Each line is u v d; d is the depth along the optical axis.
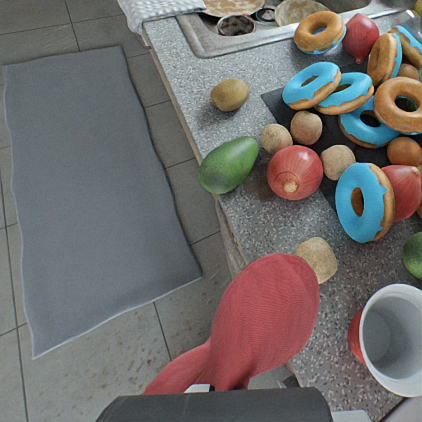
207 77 0.545
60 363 0.945
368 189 0.382
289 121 0.523
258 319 0.146
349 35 0.601
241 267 0.482
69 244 1.116
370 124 0.549
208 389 0.127
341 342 0.363
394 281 0.411
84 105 1.430
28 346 0.954
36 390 0.905
